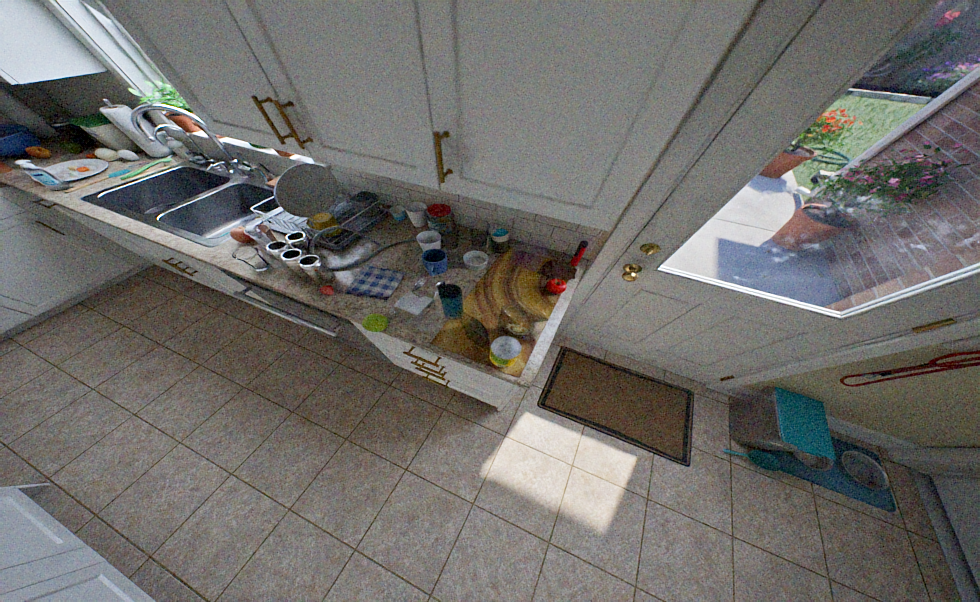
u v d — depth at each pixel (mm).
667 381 1661
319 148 737
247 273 1036
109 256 1855
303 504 1233
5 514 1038
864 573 1145
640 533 1205
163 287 2008
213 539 1150
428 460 1358
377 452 1373
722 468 1375
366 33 465
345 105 601
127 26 640
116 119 1398
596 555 1155
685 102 377
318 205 1228
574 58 389
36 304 1687
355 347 1578
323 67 547
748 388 1506
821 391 1289
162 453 1342
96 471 1288
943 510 1289
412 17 415
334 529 1182
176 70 709
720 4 299
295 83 603
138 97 1384
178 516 1194
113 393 1517
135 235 1198
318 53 526
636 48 358
